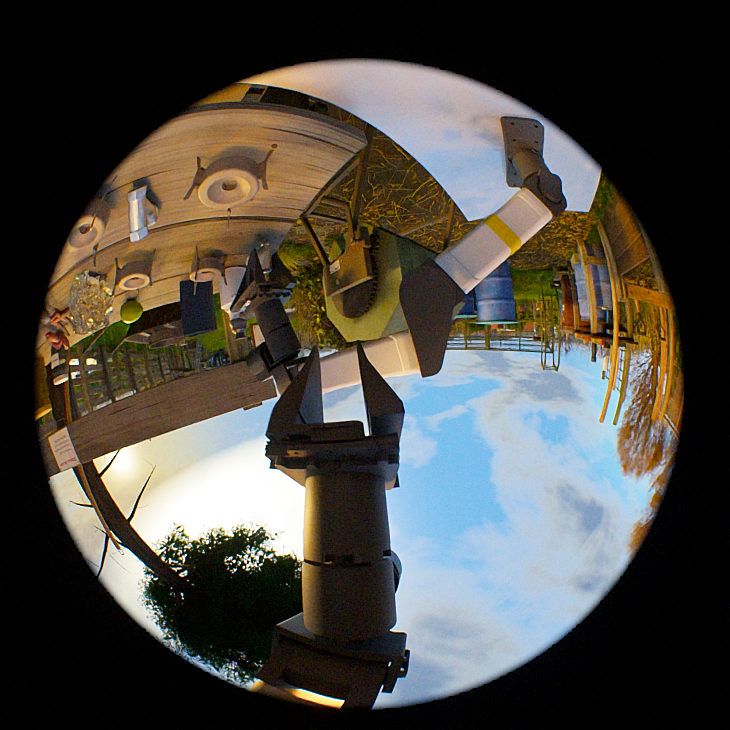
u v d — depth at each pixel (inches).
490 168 5.33
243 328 15.62
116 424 9.81
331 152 4.17
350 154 4.43
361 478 4.13
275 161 3.98
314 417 5.56
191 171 2.25
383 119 3.07
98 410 7.74
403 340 8.63
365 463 3.99
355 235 22.89
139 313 9.45
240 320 15.11
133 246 3.74
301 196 7.13
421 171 25.67
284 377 11.69
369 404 4.35
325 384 11.26
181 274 10.38
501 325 83.61
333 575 2.54
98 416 7.69
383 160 22.74
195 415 17.24
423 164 6.72
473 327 463.09
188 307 12.41
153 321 35.18
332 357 10.71
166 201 2.89
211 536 89.28
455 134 3.28
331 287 30.85
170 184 2.13
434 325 7.48
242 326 15.49
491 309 76.90
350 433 3.94
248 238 9.88
